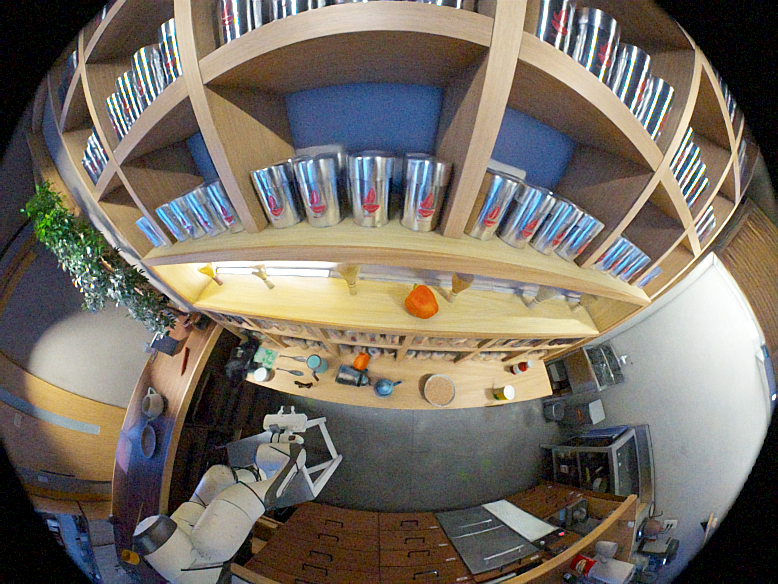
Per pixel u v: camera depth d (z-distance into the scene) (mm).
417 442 1095
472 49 50
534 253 231
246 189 185
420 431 1152
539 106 107
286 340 801
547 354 778
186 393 450
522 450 945
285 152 243
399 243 214
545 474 741
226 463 582
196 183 262
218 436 656
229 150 130
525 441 992
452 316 429
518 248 230
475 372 818
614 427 463
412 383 789
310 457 976
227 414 693
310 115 211
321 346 797
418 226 228
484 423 1156
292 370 798
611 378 696
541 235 217
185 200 186
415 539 419
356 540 405
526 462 865
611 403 635
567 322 417
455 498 773
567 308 457
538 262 214
